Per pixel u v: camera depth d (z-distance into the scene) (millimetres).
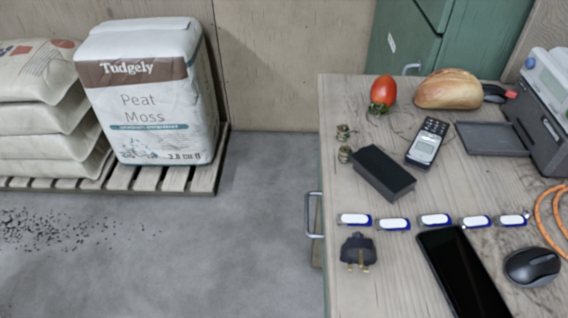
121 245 1451
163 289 1324
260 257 1429
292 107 1849
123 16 1469
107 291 1308
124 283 1334
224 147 1880
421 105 710
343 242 503
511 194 570
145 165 1610
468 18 747
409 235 513
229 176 1735
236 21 1496
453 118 709
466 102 678
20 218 1526
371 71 1480
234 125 1949
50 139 1371
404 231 518
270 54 1617
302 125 1944
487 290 442
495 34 772
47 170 1528
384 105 683
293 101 1820
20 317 1210
